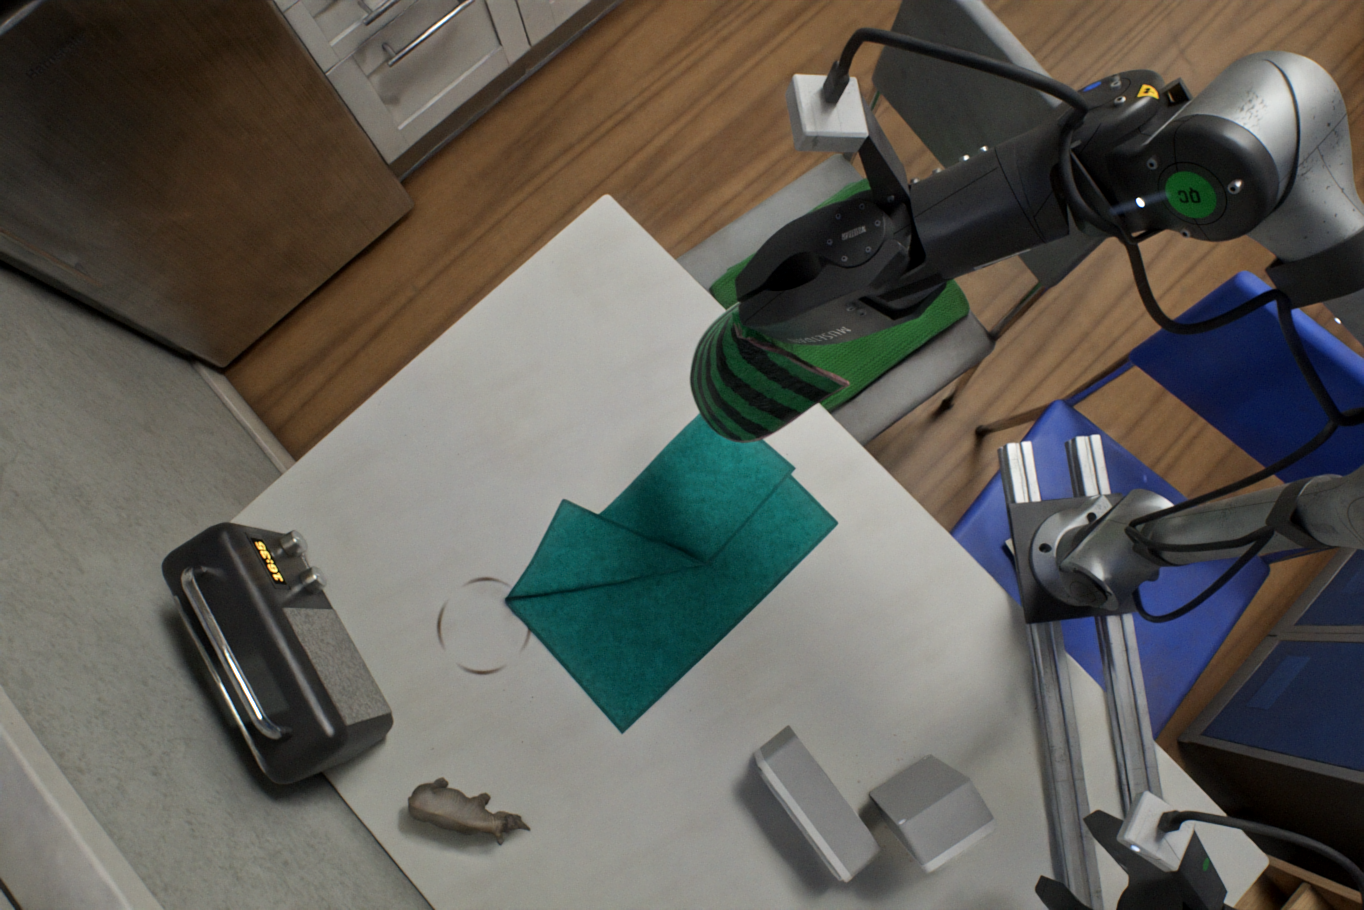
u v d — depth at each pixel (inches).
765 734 33.99
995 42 35.30
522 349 37.20
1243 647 62.66
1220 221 14.50
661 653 34.55
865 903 32.71
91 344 48.47
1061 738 32.78
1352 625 54.38
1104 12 73.56
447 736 33.96
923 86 40.63
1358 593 56.58
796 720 34.10
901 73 41.43
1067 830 32.10
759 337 23.00
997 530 46.08
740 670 34.49
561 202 69.83
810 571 35.28
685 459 36.07
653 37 72.94
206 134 47.95
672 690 34.33
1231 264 68.79
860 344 46.44
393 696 34.27
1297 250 14.40
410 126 62.56
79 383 42.82
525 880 32.88
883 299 20.18
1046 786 33.57
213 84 45.83
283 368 67.01
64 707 24.16
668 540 35.39
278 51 47.37
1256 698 56.56
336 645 31.87
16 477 31.20
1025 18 73.39
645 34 73.00
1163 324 16.70
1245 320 34.10
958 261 18.72
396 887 31.85
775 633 34.78
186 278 55.19
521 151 70.76
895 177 17.83
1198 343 36.85
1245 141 13.37
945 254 18.62
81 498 34.25
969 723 34.06
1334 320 67.84
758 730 34.02
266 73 47.89
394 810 33.39
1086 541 29.80
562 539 35.39
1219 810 33.35
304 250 61.93
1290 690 54.18
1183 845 19.22
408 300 68.14
